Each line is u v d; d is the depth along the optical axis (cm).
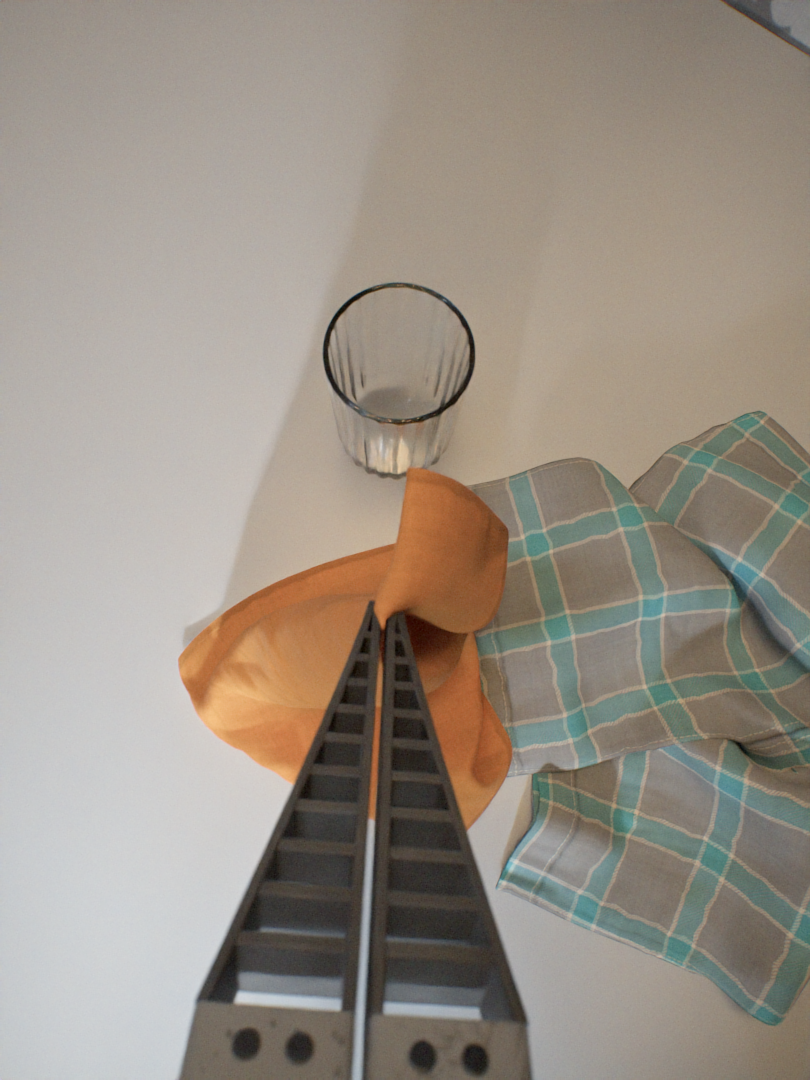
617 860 34.1
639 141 42.8
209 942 33.4
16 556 36.8
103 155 41.7
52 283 40.0
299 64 43.3
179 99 42.6
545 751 34.1
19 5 43.9
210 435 38.4
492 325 40.1
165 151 41.9
